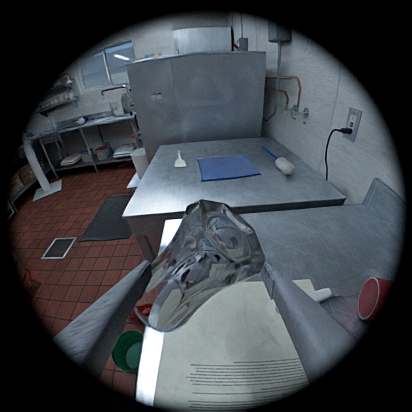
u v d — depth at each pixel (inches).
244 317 12.16
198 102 46.03
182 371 9.69
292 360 9.63
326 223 19.15
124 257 62.16
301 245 16.99
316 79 28.25
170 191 27.06
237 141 45.38
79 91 113.60
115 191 102.01
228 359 10.12
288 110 37.62
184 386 9.00
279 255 16.28
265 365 9.63
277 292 3.74
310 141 33.76
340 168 26.33
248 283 14.28
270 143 42.71
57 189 110.97
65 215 86.01
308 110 32.63
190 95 44.86
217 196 25.05
